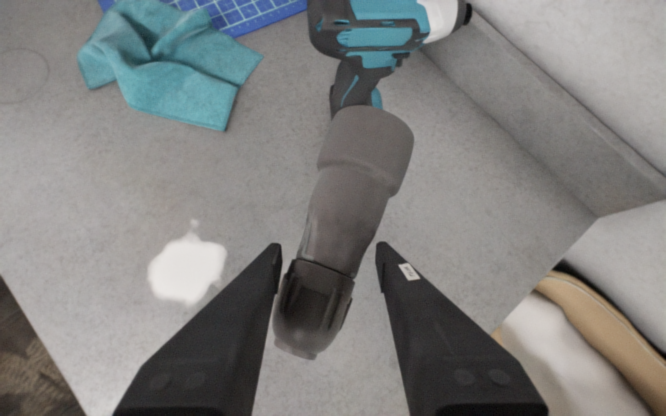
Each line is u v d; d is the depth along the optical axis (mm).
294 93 458
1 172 402
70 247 382
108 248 385
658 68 310
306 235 151
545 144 424
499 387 76
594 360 611
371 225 149
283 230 403
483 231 418
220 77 455
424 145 447
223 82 439
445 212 422
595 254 512
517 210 429
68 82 442
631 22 304
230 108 436
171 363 83
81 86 441
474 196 431
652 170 354
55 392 1079
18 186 399
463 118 463
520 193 436
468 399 74
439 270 401
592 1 317
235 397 81
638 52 314
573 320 627
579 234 425
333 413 351
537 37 377
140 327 363
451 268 402
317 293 136
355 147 147
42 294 366
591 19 326
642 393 595
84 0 481
